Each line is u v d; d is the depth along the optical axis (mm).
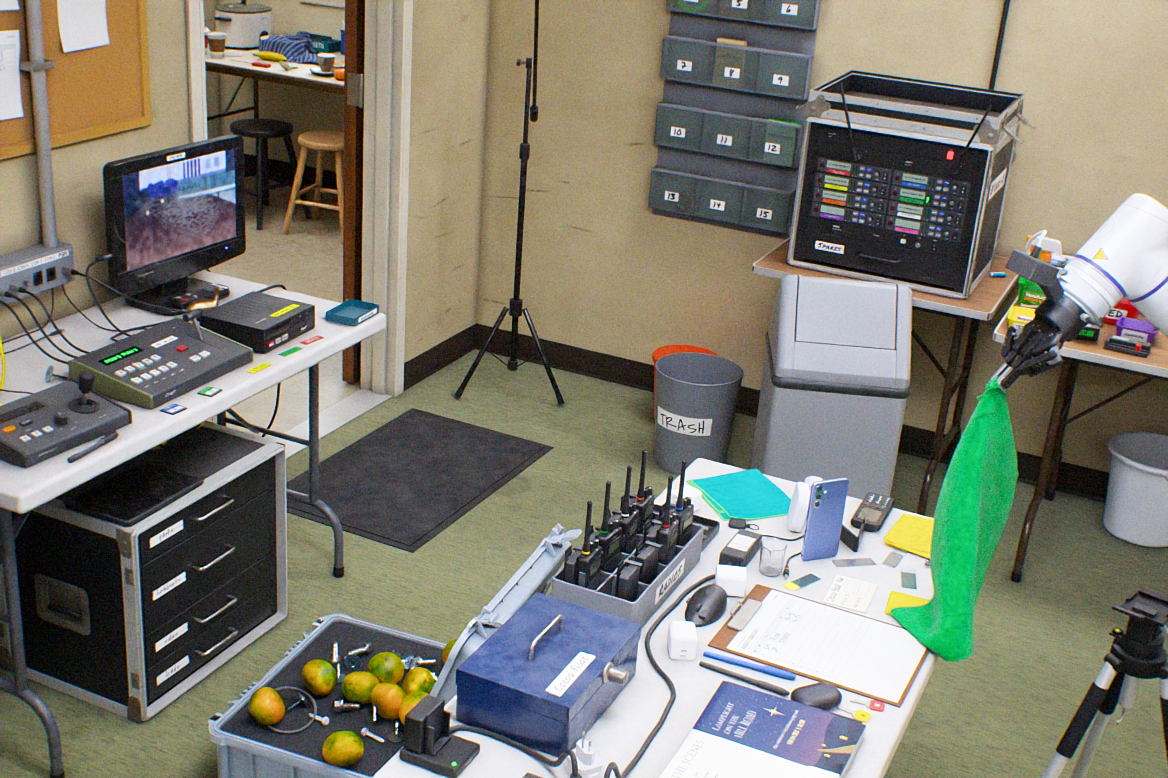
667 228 4981
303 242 6582
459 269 5238
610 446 4746
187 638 3306
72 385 2933
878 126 4017
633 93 4874
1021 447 4685
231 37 6863
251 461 3353
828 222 4186
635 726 2080
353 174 4772
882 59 4476
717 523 2654
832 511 2554
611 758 2007
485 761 1981
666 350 4958
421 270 4987
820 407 3743
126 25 3417
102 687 3216
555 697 1979
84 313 3472
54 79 3251
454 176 5047
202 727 3200
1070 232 4398
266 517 3489
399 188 4710
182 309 3507
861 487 3823
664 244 5006
